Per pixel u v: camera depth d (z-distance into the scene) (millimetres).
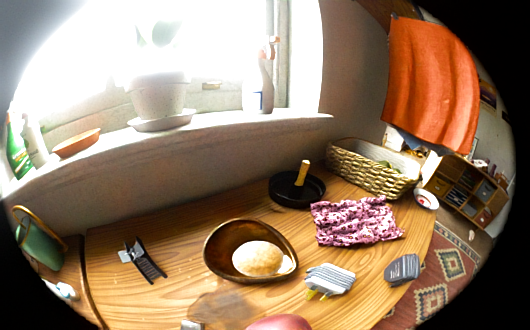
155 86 168
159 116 208
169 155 248
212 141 272
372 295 96
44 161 97
